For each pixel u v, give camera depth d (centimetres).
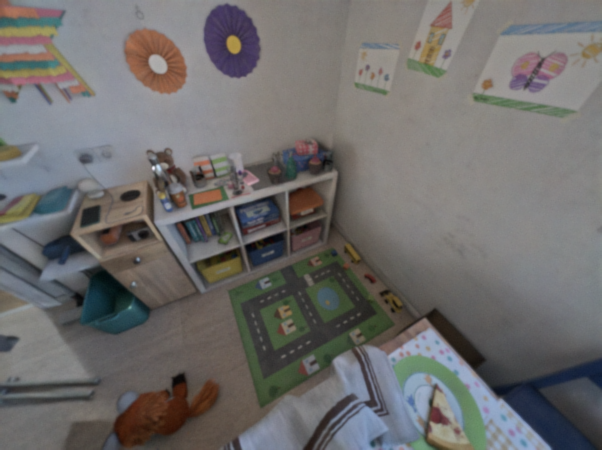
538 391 82.5
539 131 67.0
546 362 84.6
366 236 167.5
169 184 105.4
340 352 129.6
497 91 72.8
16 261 110.9
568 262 70.2
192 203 113.9
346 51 127.5
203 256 134.4
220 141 130.4
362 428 46.2
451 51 80.9
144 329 138.9
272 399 113.2
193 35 95.9
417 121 101.5
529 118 68.1
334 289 160.0
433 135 96.8
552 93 62.2
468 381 58.8
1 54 70.6
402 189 121.8
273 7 102.1
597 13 52.2
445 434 50.4
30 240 118.2
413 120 103.1
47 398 110.4
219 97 115.5
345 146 156.2
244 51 106.0
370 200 149.8
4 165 81.8
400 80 102.8
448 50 81.7
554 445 70.6
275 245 162.8
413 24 90.0
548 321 79.9
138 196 111.8
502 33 67.5
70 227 123.2
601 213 61.1
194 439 102.5
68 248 108.5
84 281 149.2
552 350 81.6
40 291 137.5
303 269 172.8
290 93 131.1
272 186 126.4
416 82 96.3
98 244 106.6
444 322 120.1
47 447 100.3
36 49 73.1
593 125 57.7
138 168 119.7
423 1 84.2
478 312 103.7
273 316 145.1
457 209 97.4
